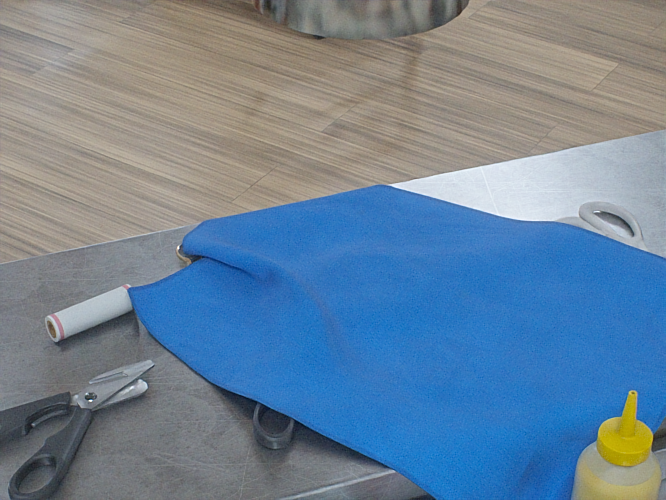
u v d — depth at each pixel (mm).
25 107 3619
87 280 1369
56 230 3192
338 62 3821
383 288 1345
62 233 3184
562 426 1217
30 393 1239
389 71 3786
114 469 1167
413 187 1503
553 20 4038
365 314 1315
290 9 997
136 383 1243
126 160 3425
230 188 3334
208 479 1160
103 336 1303
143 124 3557
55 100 3648
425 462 1180
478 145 3499
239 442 1195
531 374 1264
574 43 3930
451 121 3587
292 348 1263
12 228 3196
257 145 3485
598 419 1228
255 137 3514
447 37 3944
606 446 1145
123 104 3634
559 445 1224
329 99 3665
